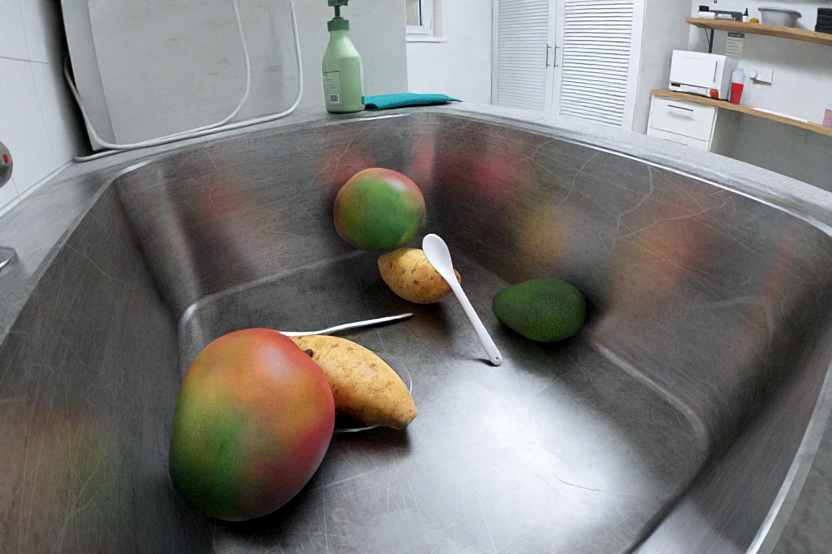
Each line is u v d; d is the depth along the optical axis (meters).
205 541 0.183
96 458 0.123
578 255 0.330
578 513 0.201
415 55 2.569
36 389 0.101
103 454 0.130
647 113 2.115
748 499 0.064
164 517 0.156
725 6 1.749
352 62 0.466
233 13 0.478
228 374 0.188
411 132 0.473
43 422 0.098
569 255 0.339
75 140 0.456
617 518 0.194
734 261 0.210
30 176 0.300
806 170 1.692
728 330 0.222
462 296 0.339
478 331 0.327
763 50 1.668
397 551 0.188
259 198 0.410
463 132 0.426
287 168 0.414
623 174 0.271
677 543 0.095
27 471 0.079
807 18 1.358
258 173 0.399
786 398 0.107
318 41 0.568
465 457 0.243
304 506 0.211
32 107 0.313
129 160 0.338
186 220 0.374
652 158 0.252
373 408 0.246
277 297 0.417
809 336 0.145
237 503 0.171
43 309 0.124
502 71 2.843
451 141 0.450
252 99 0.557
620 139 0.325
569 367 0.311
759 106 1.828
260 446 0.177
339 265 0.477
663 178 0.243
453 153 0.453
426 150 0.482
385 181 0.388
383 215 0.376
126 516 0.123
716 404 0.230
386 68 0.652
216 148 0.364
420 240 0.531
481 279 0.439
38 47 0.326
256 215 0.415
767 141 1.859
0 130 0.240
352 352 0.268
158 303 0.323
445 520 0.204
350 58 0.463
